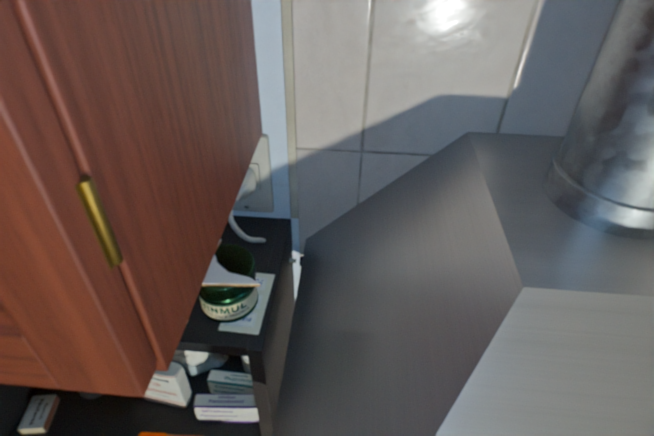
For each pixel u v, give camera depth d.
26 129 0.147
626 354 0.297
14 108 0.141
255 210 0.589
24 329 0.216
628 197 0.339
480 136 0.485
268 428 0.543
